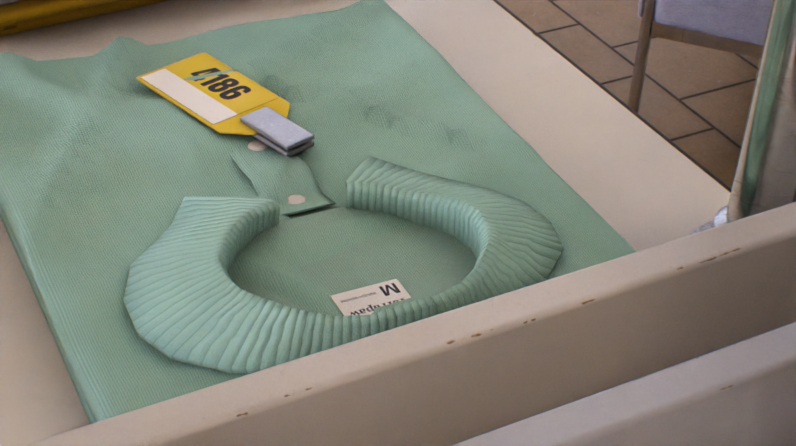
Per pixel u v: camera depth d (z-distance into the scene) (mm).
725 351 551
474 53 868
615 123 812
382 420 552
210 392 520
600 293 577
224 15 892
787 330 563
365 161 727
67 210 691
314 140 751
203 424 508
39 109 762
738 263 608
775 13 632
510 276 643
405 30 843
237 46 827
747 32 2145
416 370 546
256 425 520
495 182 729
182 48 824
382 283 651
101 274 650
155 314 619
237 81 781
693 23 2168
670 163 782
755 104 658
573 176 768
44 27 869
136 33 869
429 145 754
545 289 577
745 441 563
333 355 539
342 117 767
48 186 698
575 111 821
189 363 604
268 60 806
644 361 614
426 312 610
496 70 853
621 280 583
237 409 514
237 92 771
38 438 596
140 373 599
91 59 809
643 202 752
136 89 785
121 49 812
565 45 2746
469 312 563
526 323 563
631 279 584
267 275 654
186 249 648
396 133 761
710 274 603
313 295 643
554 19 2827
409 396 552
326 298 642
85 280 645
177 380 595
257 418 518
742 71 2698
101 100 760
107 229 683
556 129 804
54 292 638
